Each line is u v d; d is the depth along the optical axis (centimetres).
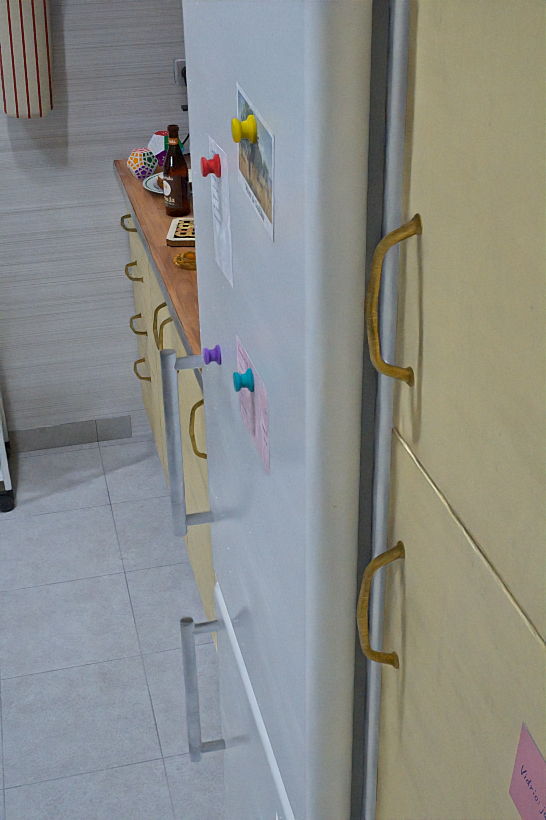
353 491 97.9
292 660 115.1
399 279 86.9
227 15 104.5
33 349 325.3
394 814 109.7
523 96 61.9
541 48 59.1
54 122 295.5
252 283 109.7
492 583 76.1
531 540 68.8
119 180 291.9
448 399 79.8
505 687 76.3
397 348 89.7
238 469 133.1
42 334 323.8
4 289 314.4
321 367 91.0
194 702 177.1
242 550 138.3
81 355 330.0
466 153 70.8
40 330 323.0
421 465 88.5
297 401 96.8
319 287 87.5
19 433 336.7
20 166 298.9
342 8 77.1
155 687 248.2
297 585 107.4
